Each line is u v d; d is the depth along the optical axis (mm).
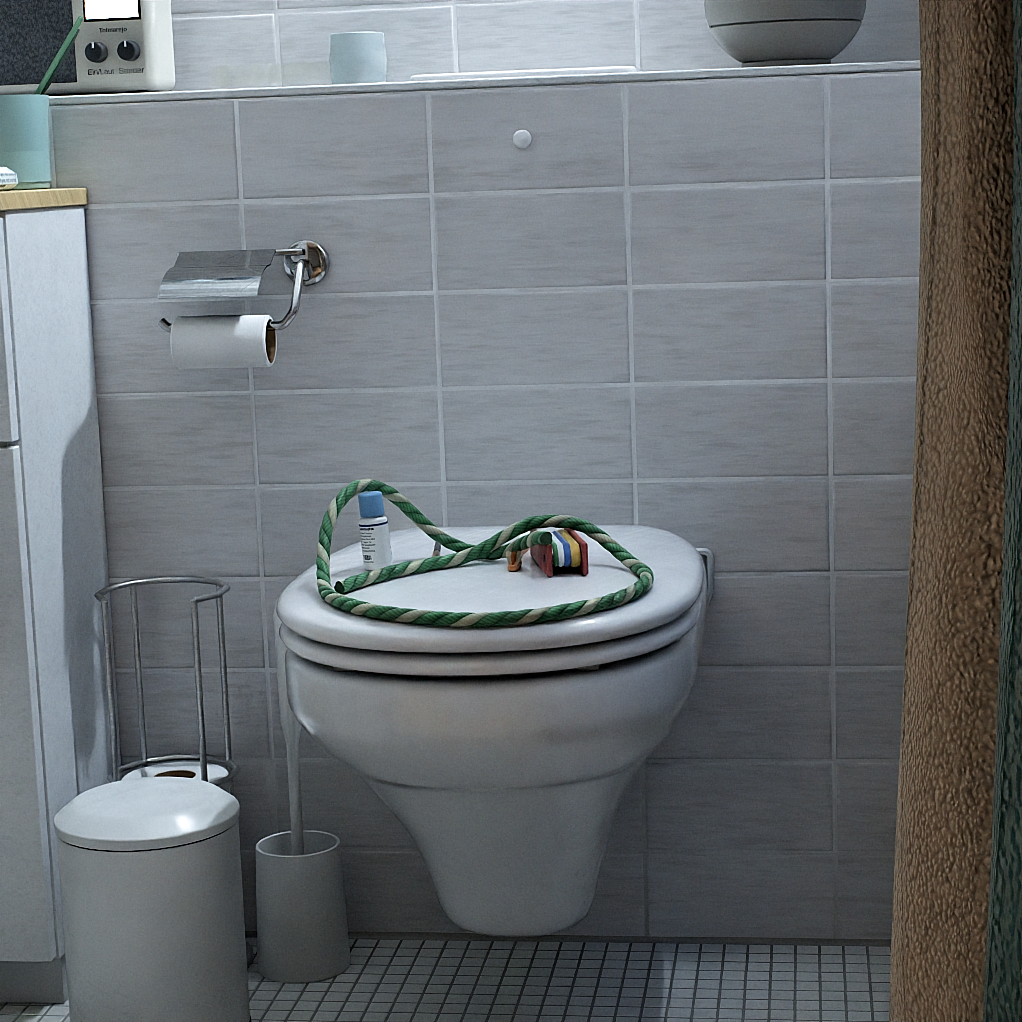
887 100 2119
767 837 2258
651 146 2157
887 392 2166
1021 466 380
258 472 2268
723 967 2215
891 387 2165
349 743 1743
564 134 2167
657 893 2285
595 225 2178
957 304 658
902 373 2161
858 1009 2092
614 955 2257
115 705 2320
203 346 2156
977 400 648
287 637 1798
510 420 2222
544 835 1853
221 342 2153
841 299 2157
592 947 2283
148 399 2270
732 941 2281
